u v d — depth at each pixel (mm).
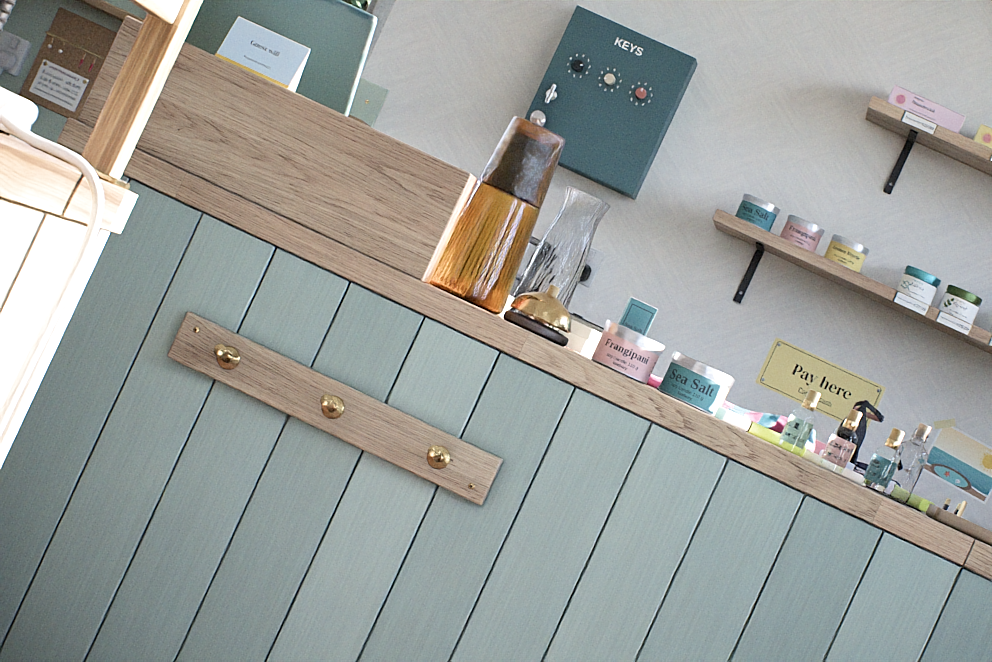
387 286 2946
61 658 2958
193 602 2949
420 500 2931
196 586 2949
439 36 4993
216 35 3154
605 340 2955
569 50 4879
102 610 2957
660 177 4936
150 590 2954
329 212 2963
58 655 2958
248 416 2956
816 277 4898
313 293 2958
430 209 2953
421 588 2926
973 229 4876
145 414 2966
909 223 4888
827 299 4893
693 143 4935
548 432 2923
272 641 2937
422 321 2947
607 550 2908
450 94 4984
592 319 4932
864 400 4680
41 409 2978
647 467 2909
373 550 2932
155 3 1416
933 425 4860
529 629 2911
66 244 1427
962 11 4903
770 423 3323
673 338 4915
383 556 2931
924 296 4764
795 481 2890
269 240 2962
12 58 5006
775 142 4920
